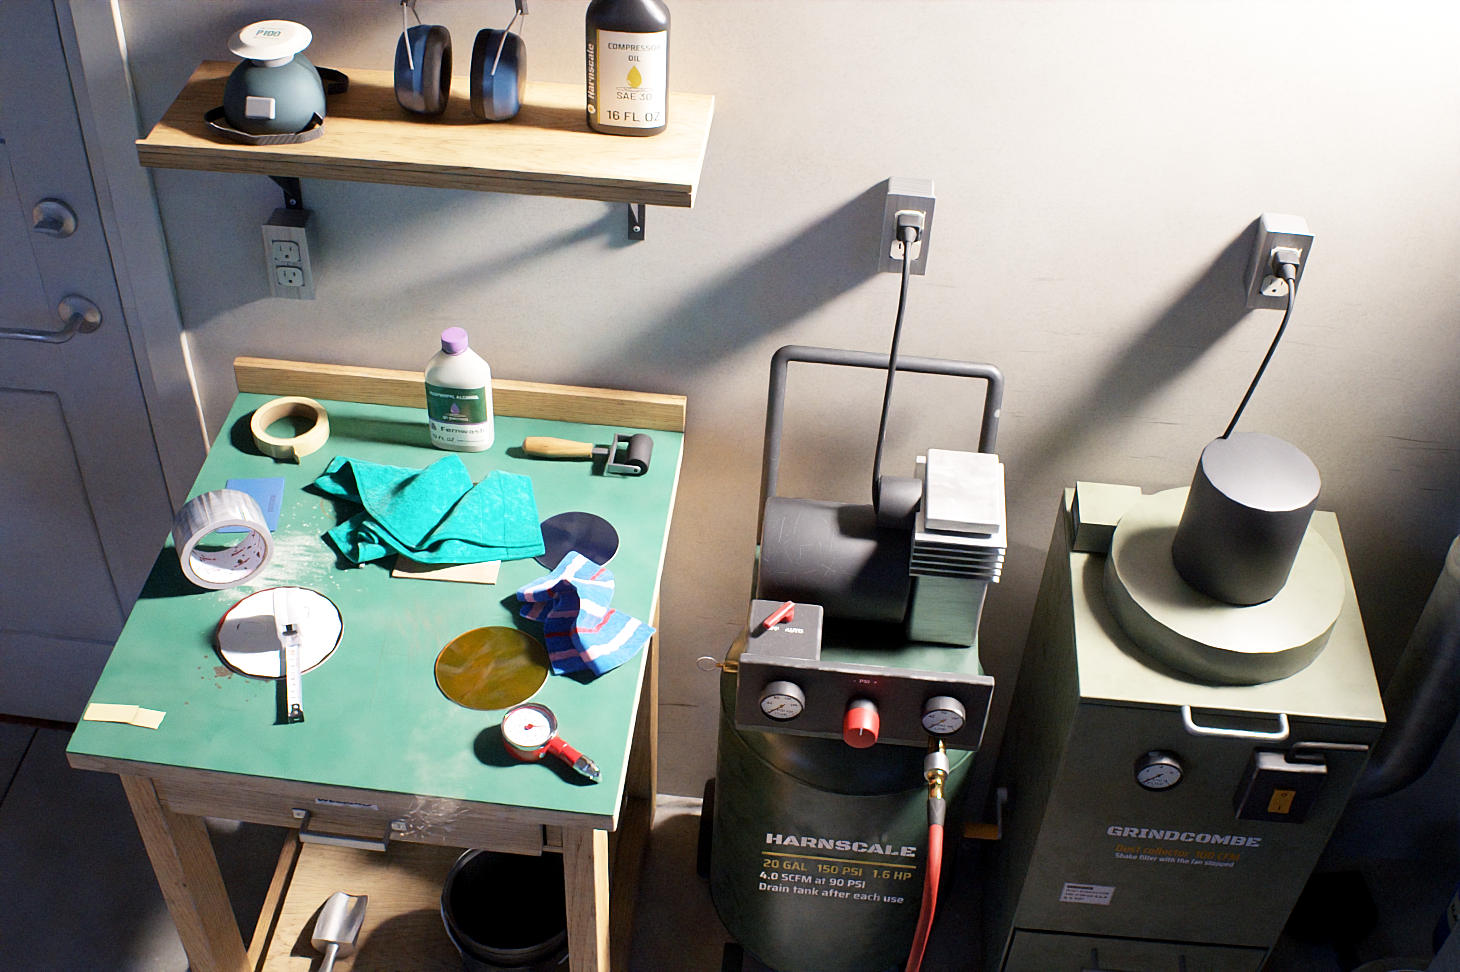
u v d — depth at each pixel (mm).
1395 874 2766
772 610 2025
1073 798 2110
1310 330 2068
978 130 1923
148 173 2054
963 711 1938
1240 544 1947
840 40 1862
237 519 1919
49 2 1909
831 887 2209
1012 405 2195
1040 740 2238
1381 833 2746
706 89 1920
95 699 1841
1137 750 2035
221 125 1831
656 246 2076
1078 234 2007
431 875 2505
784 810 2131
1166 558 2073
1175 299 2057
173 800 1871
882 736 2004
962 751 2109
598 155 1811
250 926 2598
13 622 2714
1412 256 1979
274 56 1774
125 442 2390
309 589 1987
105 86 1967
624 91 1803
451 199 2055
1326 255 1991
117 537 2530
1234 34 1809
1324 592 2039
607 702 1878
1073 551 2161
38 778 2789
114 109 1988
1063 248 2022
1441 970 1683
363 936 2418
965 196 1986
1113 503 2153
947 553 2005
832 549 2052
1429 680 2119
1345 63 1818
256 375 2235
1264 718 1978
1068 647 2091
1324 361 2099
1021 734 2420
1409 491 2231
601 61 1782
